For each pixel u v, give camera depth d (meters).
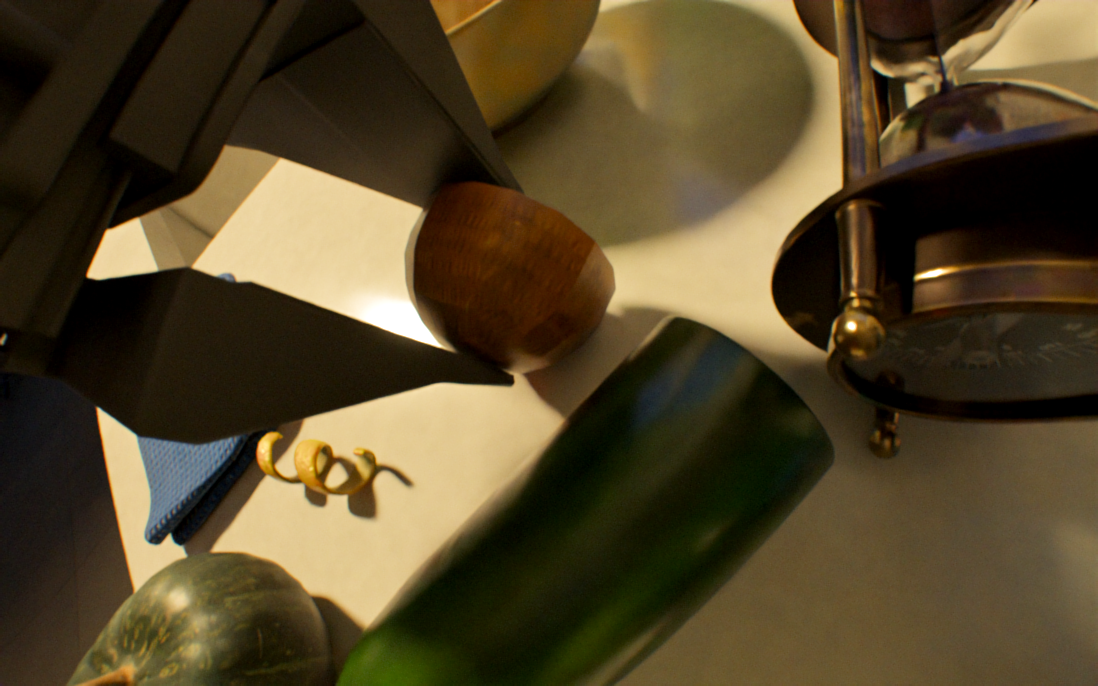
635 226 0.146
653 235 0.142
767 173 0.136
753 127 0.146
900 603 0.078
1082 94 0.107
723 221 0.135
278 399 0.057
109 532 1.579
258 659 0.087
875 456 0.093
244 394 0.052
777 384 0.067
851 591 0.083
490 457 0.128
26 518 1.885
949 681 0.069
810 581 0.087
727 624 0.089
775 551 0.092
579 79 0.192
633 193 0.152
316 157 0.105
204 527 0.158
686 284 0.130
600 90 0.184
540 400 0.131
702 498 0.066
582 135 0.174
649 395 0.074
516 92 0.146
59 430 2.161
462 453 0.132
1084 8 0.119
